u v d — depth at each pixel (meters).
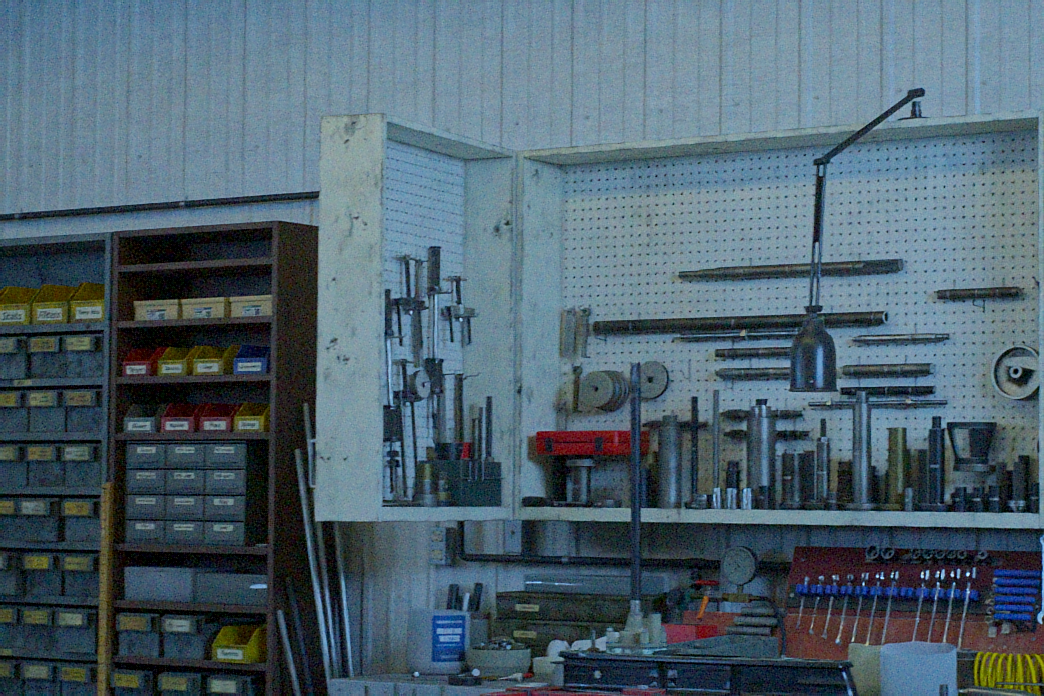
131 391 7.453
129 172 7.808
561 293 6.870
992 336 6.173
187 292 7.627
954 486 6.209
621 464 6.738
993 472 6.154
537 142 6.987
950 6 6.323
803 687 5.277
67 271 7.904
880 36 6.425
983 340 6.185
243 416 7.150
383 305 6.072
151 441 7.337
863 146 6.391
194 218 7.662
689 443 6.626
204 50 7.673
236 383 7.301
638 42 6.822
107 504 7.360
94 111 7.908
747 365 6.543
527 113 7.010
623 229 6.771
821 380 5.916
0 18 8.159
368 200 6.089
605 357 6.782
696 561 6.581
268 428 7.125
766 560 6.531
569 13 6.950
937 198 6.272
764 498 6.296
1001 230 6.174
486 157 6.742
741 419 6.549
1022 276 6.138
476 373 6.739
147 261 7.521
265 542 7.201
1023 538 6.147
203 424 7.242
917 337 6.252
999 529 6.182
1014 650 5.972
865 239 6.375
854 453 6.209
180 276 7.550
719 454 6.575
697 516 6.388
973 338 6.200
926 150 6.294
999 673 5.785
